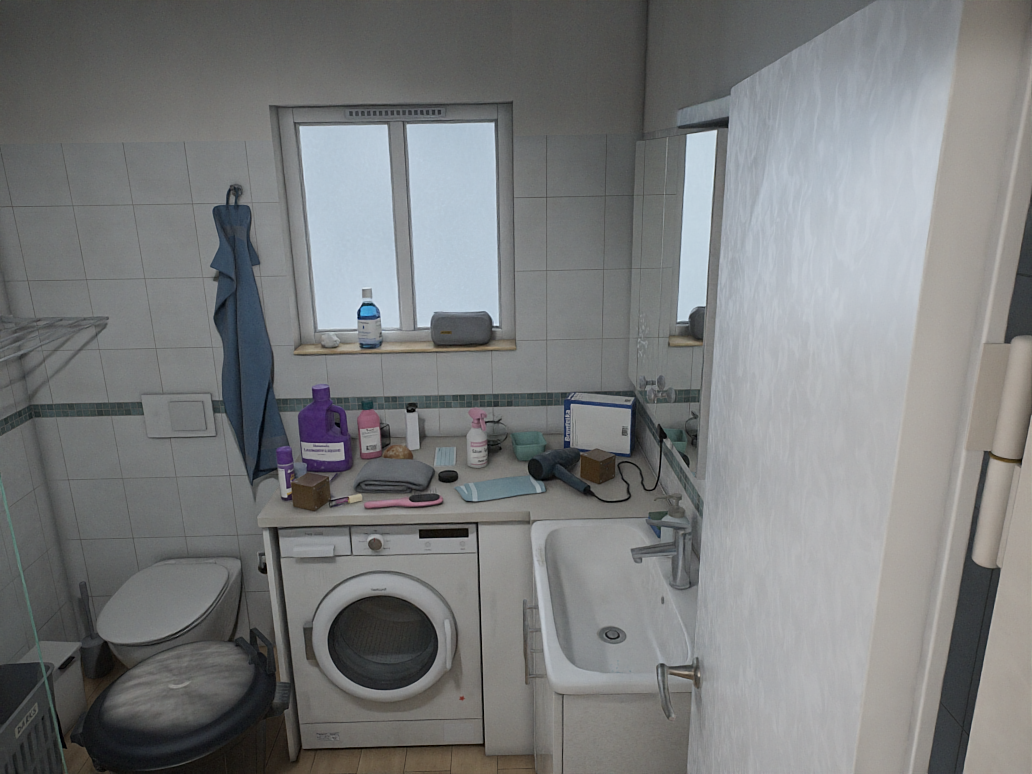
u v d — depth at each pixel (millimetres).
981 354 375
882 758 463
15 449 2565
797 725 598
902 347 402
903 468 409
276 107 2466
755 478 778
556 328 2603
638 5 2311
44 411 2662
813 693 555
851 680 472
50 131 2393
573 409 2496
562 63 2356
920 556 422
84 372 2623
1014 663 372
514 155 2434
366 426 2474
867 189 462
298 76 2355
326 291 2690
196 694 2003
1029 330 697
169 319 2573
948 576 412
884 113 437
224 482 2752
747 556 812
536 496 2205
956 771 826
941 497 410
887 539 422
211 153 2418
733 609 891
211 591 2522
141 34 2315
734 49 1506
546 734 1676
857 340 474
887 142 431
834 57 538
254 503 2778
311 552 2169
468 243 2648
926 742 444
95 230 2483
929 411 398
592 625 1814
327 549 2169
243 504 2779
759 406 766
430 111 2474
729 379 953
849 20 506
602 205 2484
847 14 1034
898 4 421
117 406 2661
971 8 343
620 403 2447
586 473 2304
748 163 858
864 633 451
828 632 521
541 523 2039
